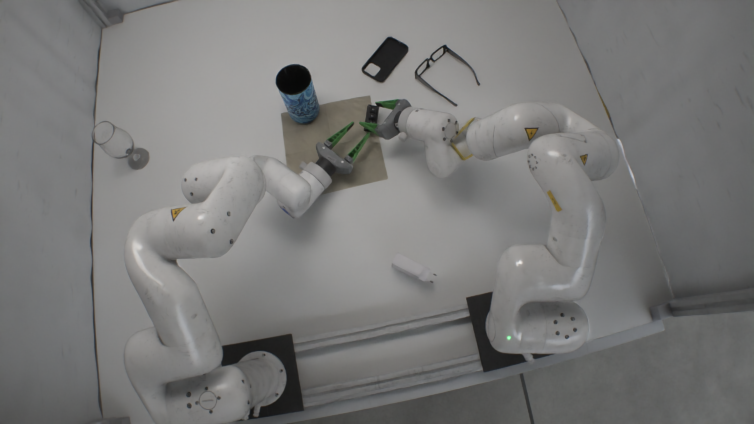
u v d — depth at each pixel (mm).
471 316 980
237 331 1012
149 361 606
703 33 762
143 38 1281
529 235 1072
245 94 1208
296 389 937
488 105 1185
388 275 1048
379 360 988
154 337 623
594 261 634
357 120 1175
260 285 1045
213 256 601
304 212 1030
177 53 1258
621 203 1093
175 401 645
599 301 1018
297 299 1034
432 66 1225
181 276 619
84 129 1138
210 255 595
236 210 634
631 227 1073
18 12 893
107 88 1228
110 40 1284
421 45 1248
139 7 1314
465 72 1218
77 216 1040
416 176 1124
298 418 953
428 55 1237
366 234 1080
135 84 1229
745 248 759
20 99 880
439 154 932
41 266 872
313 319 1019
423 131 929
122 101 1212
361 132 1164
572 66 1223
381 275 1049
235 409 653
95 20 1258
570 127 725
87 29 1211
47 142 964
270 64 1237
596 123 1165
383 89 1204
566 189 594
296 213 1005
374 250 1068
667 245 1014
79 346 941
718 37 726
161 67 1244
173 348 606
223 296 1038
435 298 1030
